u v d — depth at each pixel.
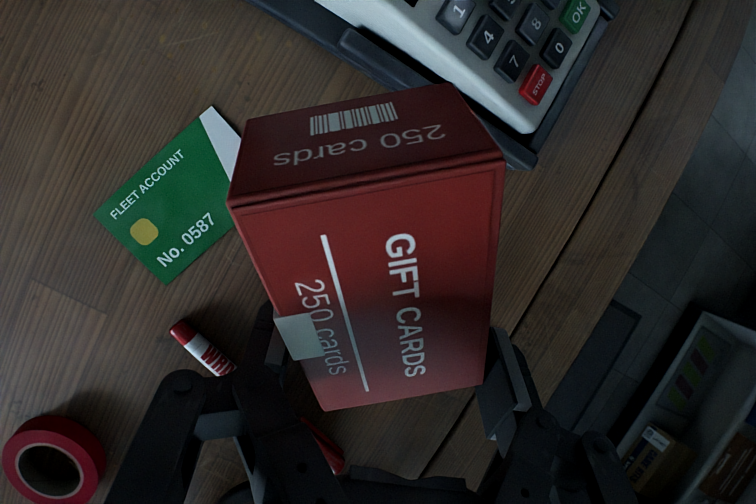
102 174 0.207
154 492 0.084
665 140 0.271
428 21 0.177
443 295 0.115
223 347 0.239
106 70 0.197
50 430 0.214
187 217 0.219
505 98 0.201
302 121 0.113
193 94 0.208
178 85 0.206
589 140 0.259
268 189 0.091
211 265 0.228
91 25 0.191
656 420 1.525
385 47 0.213
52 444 0.215
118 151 0.206
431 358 0.137
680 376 1.496
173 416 0.100
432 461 0.290
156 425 0.097
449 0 0.173
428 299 0.116
